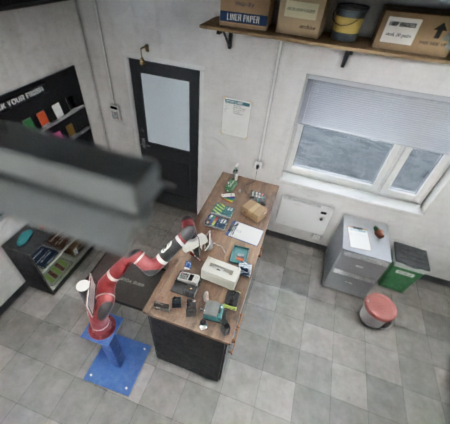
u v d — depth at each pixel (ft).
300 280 11.978
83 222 1.192
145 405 8.488
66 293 10.889
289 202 11.708
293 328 10.469
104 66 10.846
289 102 9.502
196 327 7.193
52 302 10.597
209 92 10.171
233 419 8.378
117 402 8.499
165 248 6.645
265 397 8.830
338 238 11.321
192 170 12.772
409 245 11.535
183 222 6.805
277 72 9.034
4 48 7.923
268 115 9.954
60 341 9.631
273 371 9.378
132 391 8.722
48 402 8.410
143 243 12.865
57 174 1.181
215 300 7.761
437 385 9.421
